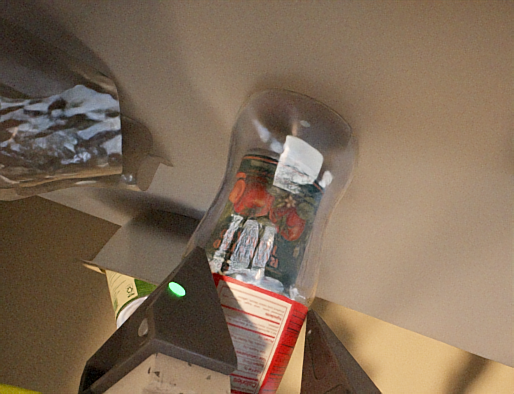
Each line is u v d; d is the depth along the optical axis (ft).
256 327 0.555
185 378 0.360
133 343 0.411
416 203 0.864
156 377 0.338
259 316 0.556
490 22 0.413
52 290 2.565
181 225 1.555
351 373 0.589
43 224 2.581
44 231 2.580
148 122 0.889
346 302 2.460
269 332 0.566
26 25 0.675
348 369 0.592
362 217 1.038
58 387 2.530
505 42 0.429
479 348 2.585
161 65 0.665
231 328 0.542
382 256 1.312
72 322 2.582
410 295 1.733
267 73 0.601
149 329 0.351
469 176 0.700
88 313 2.612
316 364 0.615
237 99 0.693
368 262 1.434
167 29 0.576
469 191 0.748
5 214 2.526
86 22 0.618
